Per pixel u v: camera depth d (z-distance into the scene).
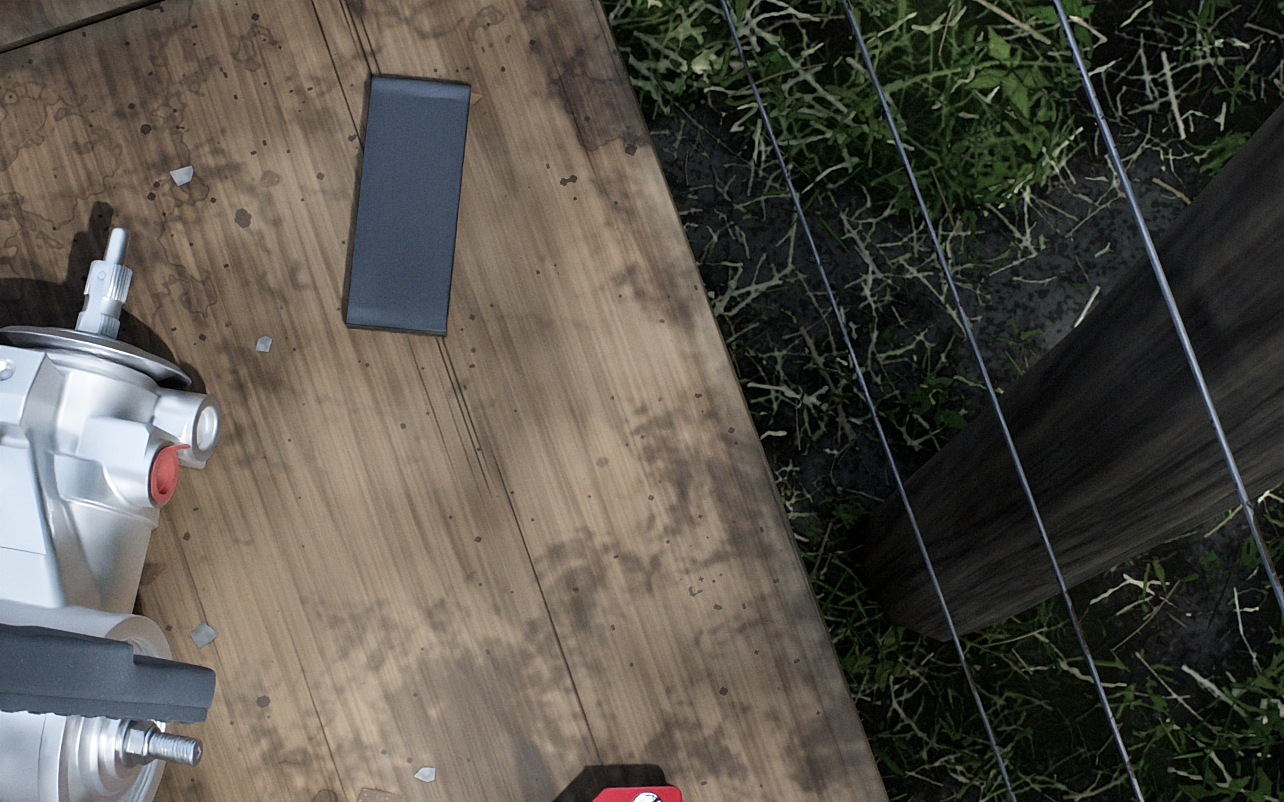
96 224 0.879
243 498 0.870
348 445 0.873
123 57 0.886
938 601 1.554
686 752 0.863
